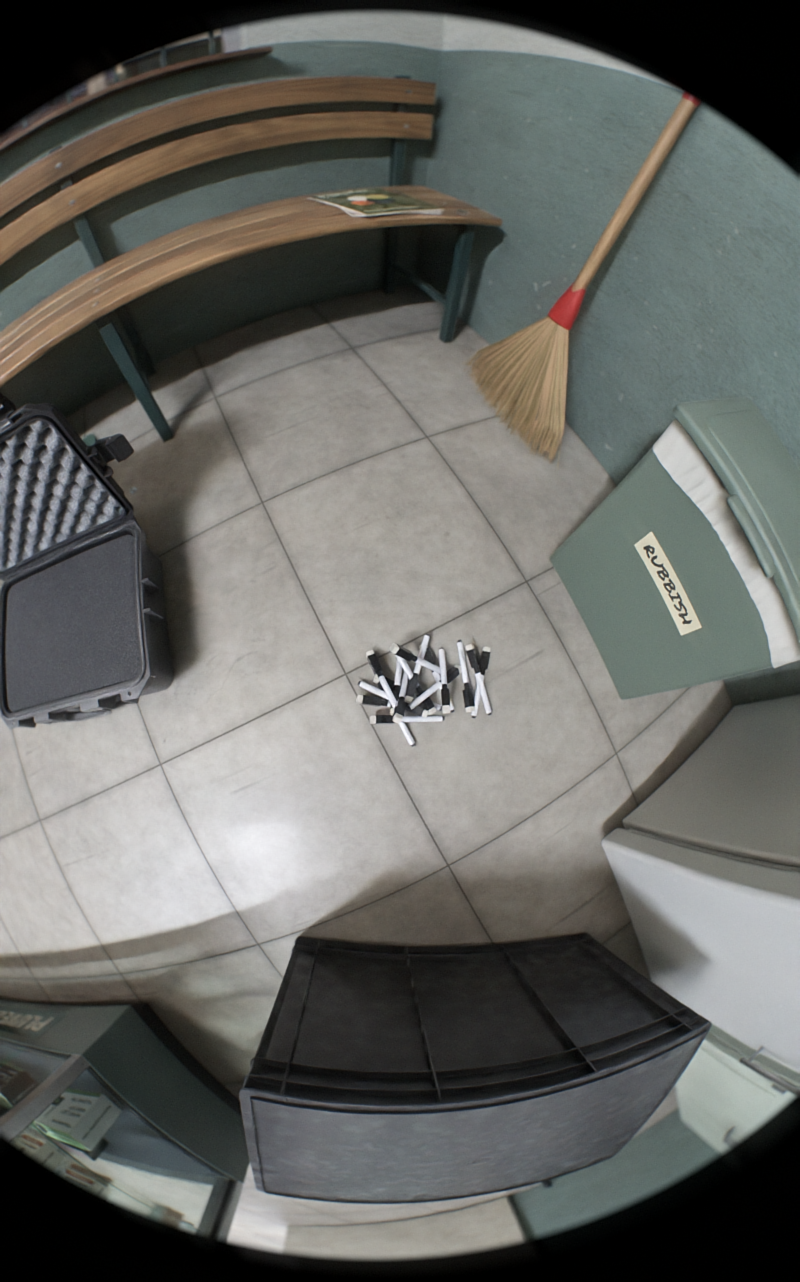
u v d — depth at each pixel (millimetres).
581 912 613
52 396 775
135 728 683
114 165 230
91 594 619
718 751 580
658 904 448
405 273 866
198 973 561
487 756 692
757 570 322
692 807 493
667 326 451
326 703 708
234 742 686
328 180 551
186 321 840
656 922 463
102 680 584
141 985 536
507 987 445
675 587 479
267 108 238
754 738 507
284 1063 248
